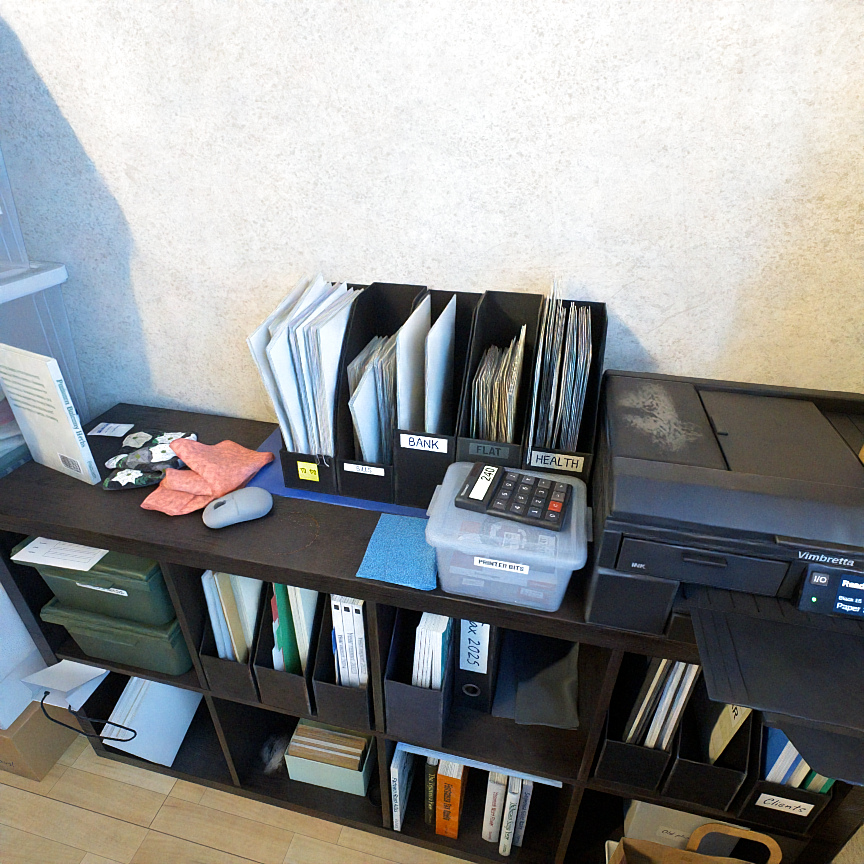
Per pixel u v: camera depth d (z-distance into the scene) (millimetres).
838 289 825
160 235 1045
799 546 561
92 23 883
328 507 929
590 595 687
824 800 794
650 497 603
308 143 898
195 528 881
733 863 812
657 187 813
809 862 869
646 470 620
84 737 1362
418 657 864
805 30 690
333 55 826
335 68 834
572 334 797
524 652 1118
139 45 883
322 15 803
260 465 1005
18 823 1198
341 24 803
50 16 892
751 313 870
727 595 683
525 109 803
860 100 711
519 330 966
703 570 624
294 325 811
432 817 1147
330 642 1005
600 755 880
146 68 898
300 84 856
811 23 685
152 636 983
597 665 848
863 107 714
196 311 1112
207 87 891
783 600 676
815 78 710
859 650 609
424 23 779
